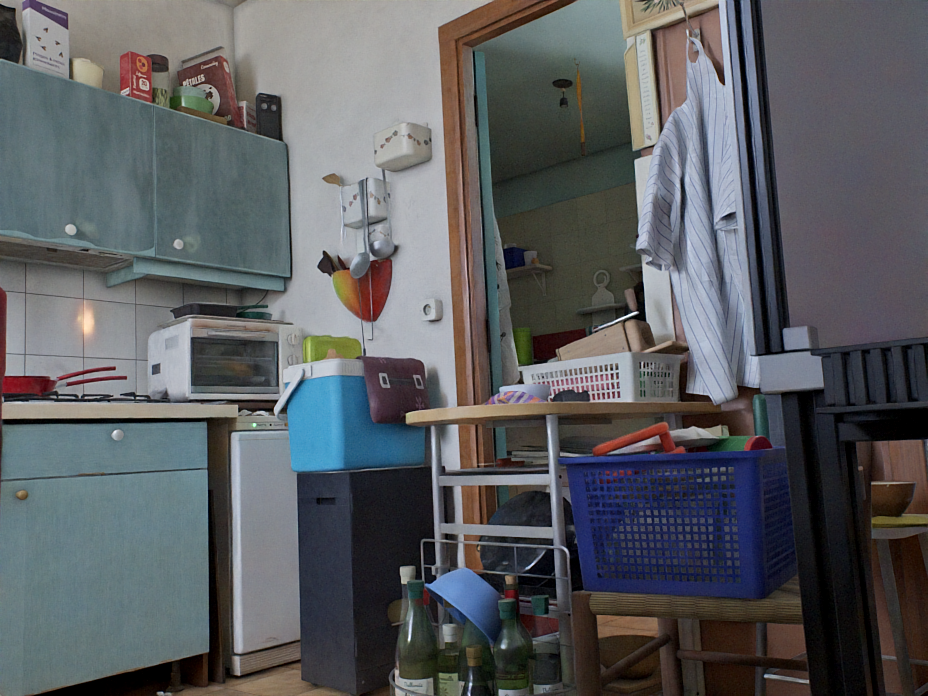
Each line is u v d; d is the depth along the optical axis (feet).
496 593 5.956
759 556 3.963
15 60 9.076
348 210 10.300
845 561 2.044
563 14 11.643
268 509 9.638
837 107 2.898
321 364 8.695
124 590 8.314
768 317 2.177
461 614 6.319
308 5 11.464
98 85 9.740
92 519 8.162
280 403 9.035
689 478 4.350
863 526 2.128
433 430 6.884
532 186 18.156
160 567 8.611
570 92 14.197
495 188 18.800
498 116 15.052
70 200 9.216
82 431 8.185
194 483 8.993
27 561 7.695
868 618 2.082
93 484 8.206
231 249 10.658
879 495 5.853
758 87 2.217
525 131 15.827
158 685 9.159
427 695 5.639
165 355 10.254
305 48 11.455
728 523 4.024
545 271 17.765
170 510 8.759
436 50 9.908
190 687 8.996
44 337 9.971
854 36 3.136
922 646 6.341
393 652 8.509
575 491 4.406
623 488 4.530
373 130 10.513
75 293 10.299
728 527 4.143
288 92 11.637
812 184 2.631
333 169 10.951
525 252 17.661
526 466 6.905
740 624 7.346
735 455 3.978
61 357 10.086
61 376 9.349
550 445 5.996
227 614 9.363
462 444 9.246
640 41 8.193
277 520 9.711
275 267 11.130
